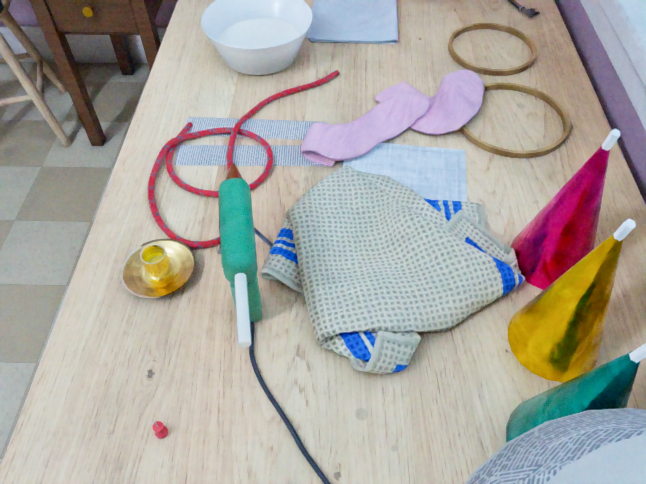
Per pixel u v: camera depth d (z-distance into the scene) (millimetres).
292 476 495
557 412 446
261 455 506
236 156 754
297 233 630
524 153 742
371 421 525
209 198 706
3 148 1882
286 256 625
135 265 634
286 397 541
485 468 302
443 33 941
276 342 578
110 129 1940
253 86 852
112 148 1879
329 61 892
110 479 494
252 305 562
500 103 822
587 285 476
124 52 2061
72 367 562
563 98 829
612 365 394
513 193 708
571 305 495
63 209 1707
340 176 685
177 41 931
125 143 773
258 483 491
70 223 1671
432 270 596
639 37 661
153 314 600
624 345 573
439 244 602
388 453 507
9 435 1273
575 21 993
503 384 548
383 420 526
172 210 694
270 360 565
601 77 890
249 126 793
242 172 735
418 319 567
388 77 864
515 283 601
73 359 567
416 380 551
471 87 816
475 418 526
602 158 514
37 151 1872
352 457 505
